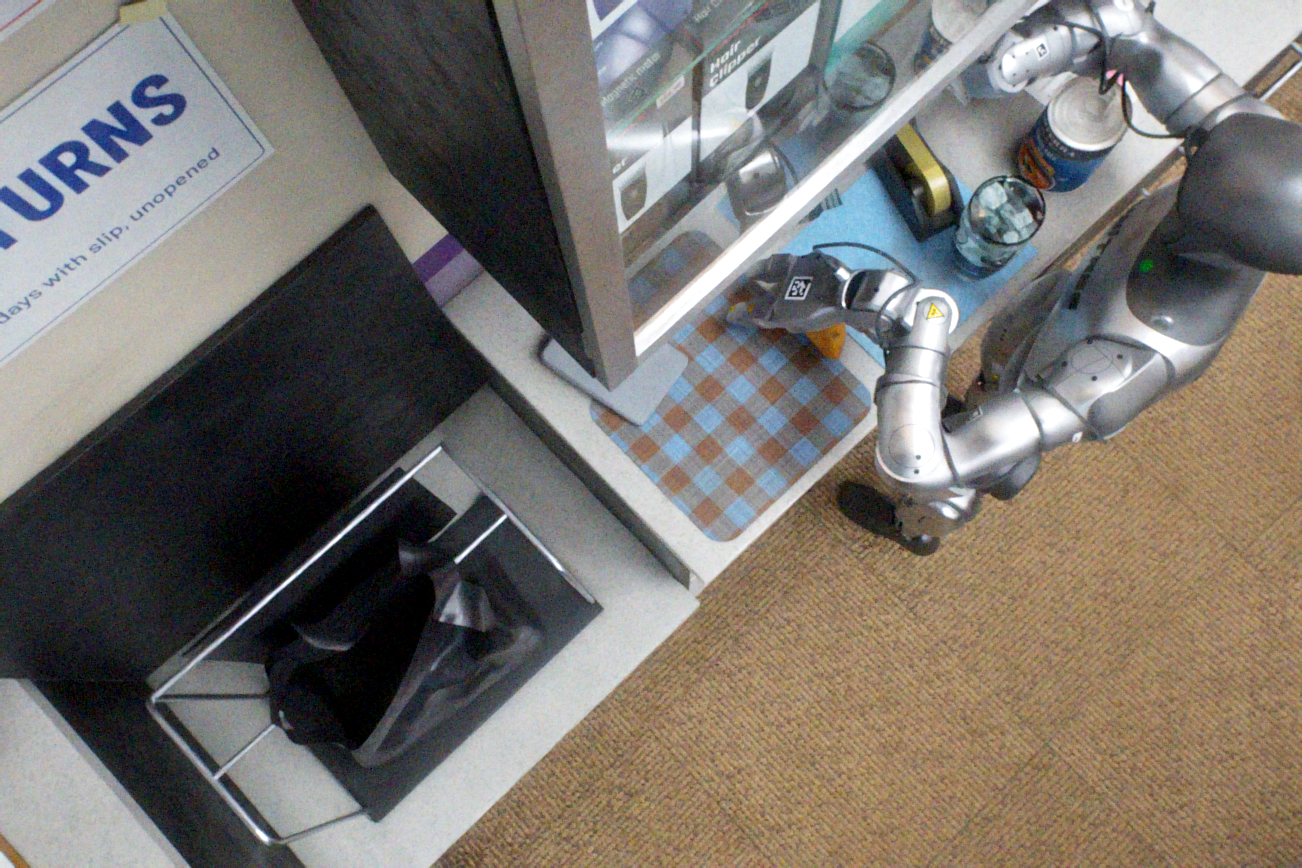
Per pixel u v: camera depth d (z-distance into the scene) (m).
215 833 1.414
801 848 2.119
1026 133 1.418
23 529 1.082
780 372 1.363
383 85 0.785
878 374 1.363
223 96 0.845
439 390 1.564
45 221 0.816
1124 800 2.127
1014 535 2.224
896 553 2.221
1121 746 2.145
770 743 2.156
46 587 1.199
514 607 1.472
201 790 1.477
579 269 0.735
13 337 0.885
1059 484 2.241
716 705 2.171
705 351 1.370
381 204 1.113
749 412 1.355
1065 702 2.162
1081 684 2.167
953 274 1.382
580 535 1.634
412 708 1.447
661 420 1.355
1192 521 2.223
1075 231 1.392
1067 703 2.161
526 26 0.475
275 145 0.931
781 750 2.153
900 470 1.140
